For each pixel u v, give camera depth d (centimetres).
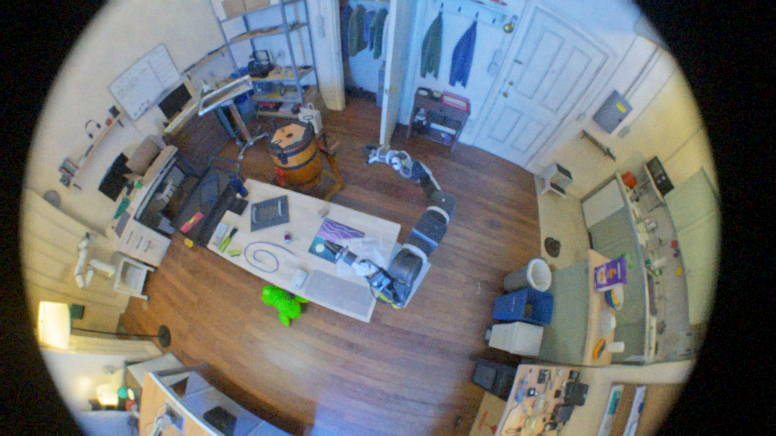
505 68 144.6
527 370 83.5
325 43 184.0
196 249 188.9
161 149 159.3
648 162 96.6
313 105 246.8
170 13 75.6
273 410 129.5
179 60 135.4
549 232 207.8
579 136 157.7
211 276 177.9
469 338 161.8
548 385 77.0
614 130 116.0
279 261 113.6
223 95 167.1
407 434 124.7
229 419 98.0
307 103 235.6
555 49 96.2
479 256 194.3
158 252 171.0
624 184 141.3
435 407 135.7
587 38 62.8
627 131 101.0
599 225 183.0
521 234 205.6
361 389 143.9
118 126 100.0
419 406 136.8
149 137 136.4
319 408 134.5
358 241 119.5
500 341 139.5
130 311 146.0
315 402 136.7
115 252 120.0
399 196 220.2
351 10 170.0
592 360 68.8
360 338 162.7
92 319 89.3
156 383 66.9
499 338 143.0
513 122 198.7
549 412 68.1
